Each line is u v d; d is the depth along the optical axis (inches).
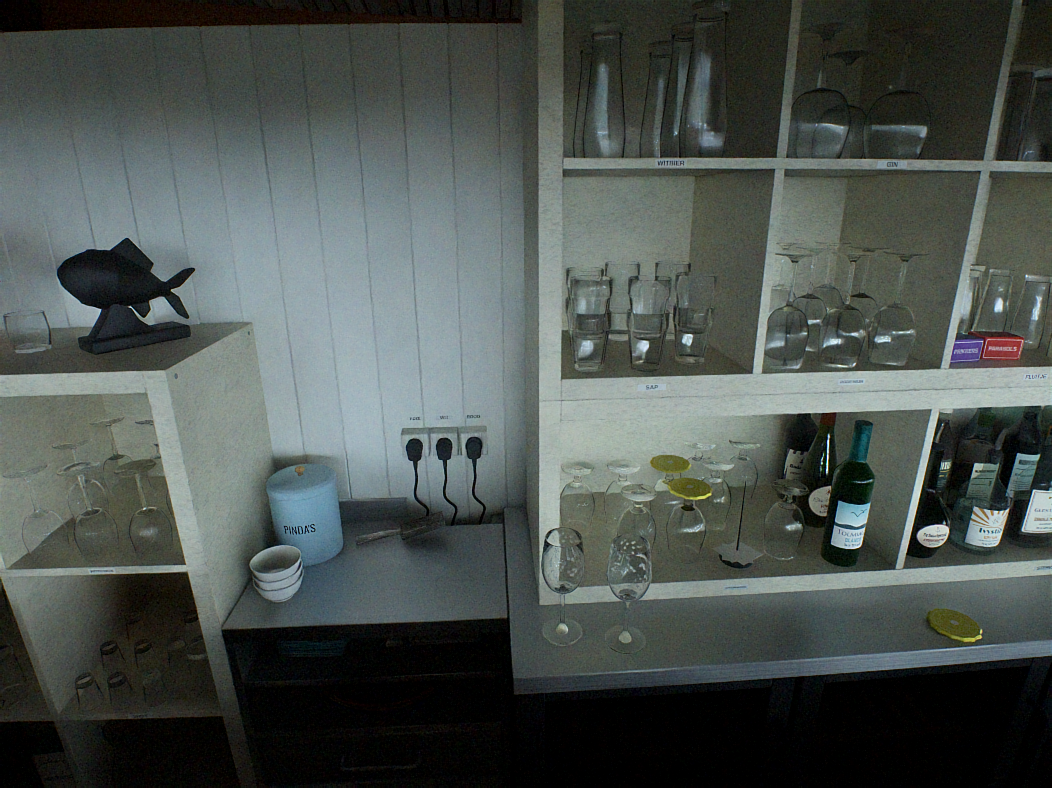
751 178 39.61
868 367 41.70
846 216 51.74
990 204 52.34
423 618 45.29
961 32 37.96
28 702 47.40
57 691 46.35
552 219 36.39
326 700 50.94
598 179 50.13
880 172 41.19
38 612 44.80
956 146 38.95
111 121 46.75
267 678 46.42
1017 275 49.84
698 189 49.70
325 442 56.62
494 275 52.59
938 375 41.29
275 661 48.17
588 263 52.34
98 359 40.74
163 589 60.27
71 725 47.70
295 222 50.13
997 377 41.63
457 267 52.24
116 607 54.45
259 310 52.30
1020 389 42.05
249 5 61.85
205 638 44.62
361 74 46.86
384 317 53.17
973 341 42.15
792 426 55.24
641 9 46.21
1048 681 42.87
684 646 41.05
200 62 45.84
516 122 48.72
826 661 39.78
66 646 47.65
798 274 53.76
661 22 46.58
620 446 58.17
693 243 51.39
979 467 51.60
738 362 42.75
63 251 49.67
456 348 54.47
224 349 46.68
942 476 51.50
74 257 40.61
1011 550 48.58
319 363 54.14
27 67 45.12
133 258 43.72
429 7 63.35
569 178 49.97
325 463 57.31
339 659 48.40
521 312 53.81
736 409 41.18
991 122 36.09
